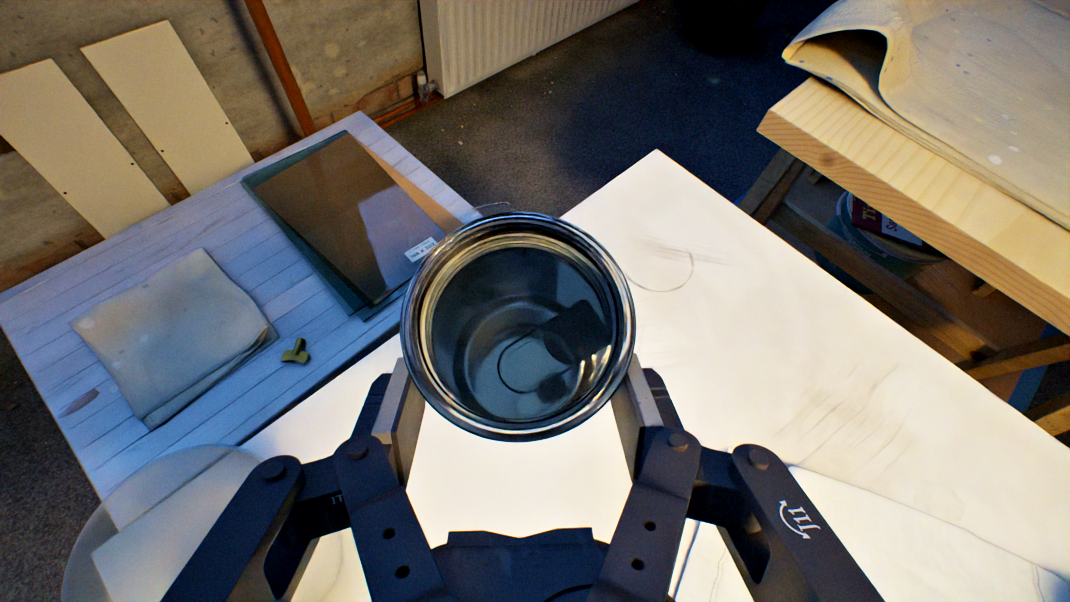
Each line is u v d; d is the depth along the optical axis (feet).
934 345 4.388
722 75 6.191
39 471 3.287
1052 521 1.255
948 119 1.979
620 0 5.954
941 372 1.452
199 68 3.535
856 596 0.298
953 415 1.384
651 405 0.455
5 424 3.418
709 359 1.410
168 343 2.108
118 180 3.428
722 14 5.938
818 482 1.222
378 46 4.444
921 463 1.304
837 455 1.297
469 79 5.020
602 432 1.276
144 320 2.137
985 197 1.805
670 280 1.540
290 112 4.269
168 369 2.050
